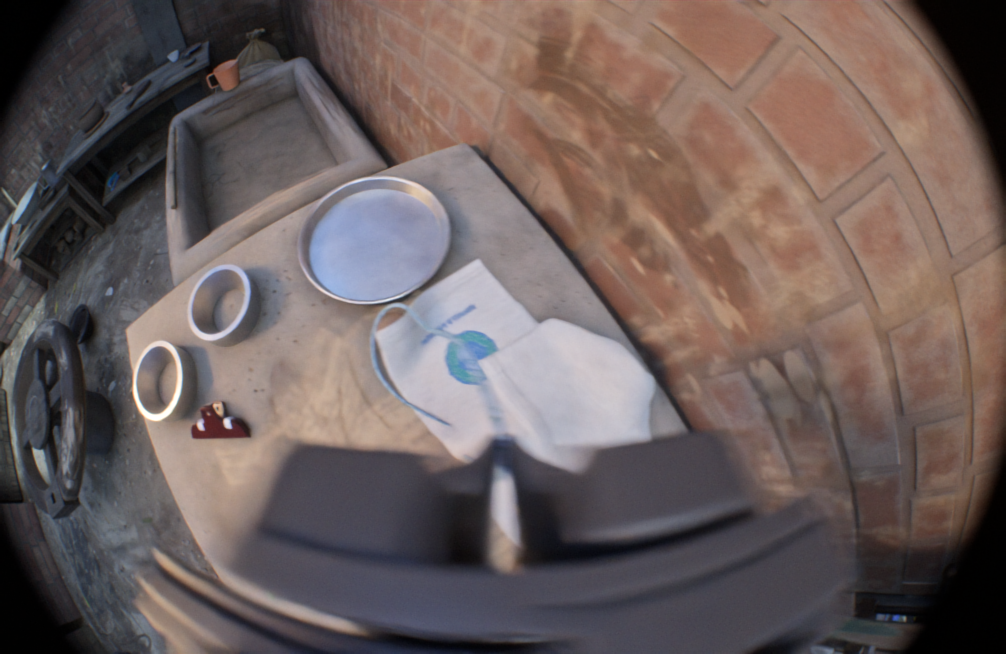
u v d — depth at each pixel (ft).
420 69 1.632
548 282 1.394
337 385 1.057
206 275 0.948
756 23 0.351
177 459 0.776
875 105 0.218
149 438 2.518
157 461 2.461
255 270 1.116
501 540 0.990
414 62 1.630
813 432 0.741
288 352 1.051
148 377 0.790
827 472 0.695
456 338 0.503
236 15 2.911
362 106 2.739
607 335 1.371
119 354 2.670
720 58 0.503
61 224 2.198
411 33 1.445
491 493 0.286
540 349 1.249
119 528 1.750
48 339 1.230
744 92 0.519
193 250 1.891
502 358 1.203
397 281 1.233
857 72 0.211
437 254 1.311
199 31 2.591
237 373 0.970
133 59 1.816
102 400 2.208
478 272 1.318
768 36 0.351
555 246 1.472
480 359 1.196
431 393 1.114
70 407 1.224
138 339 0.858
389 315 1.075
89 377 2.304
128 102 2.030
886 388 0.432
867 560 0.429
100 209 2.665
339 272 1.191
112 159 2.945
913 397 0.331
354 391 1.067
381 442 1.028
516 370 1.198
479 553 0.176
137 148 3.115
